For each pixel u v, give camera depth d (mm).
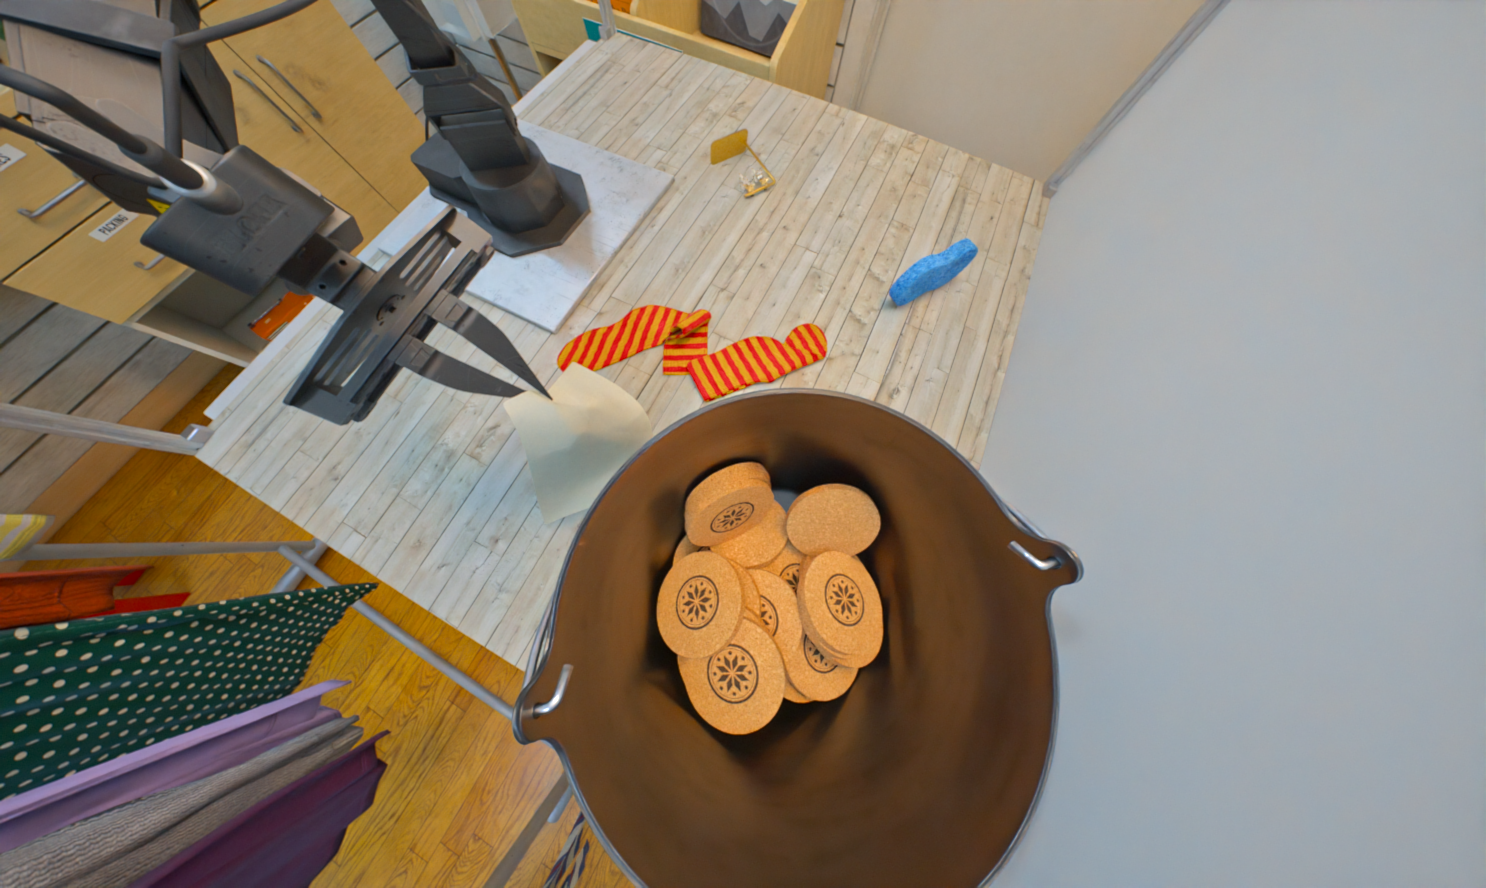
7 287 914
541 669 194
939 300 554
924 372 515
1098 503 284
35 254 703
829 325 533
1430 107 186
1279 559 172
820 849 216
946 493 276
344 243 197
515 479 454
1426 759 115
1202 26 410
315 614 668
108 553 717
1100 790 197
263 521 1199
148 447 410
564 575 217
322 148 1010
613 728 232
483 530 434
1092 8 763
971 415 498
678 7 862
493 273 532
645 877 176
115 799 303
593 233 558
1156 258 336
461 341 509
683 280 550
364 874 933
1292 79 274
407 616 1129
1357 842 120
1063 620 267
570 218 555
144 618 450
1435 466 139
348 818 432
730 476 335
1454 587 124
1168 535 225
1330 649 145
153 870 257
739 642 319
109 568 456
